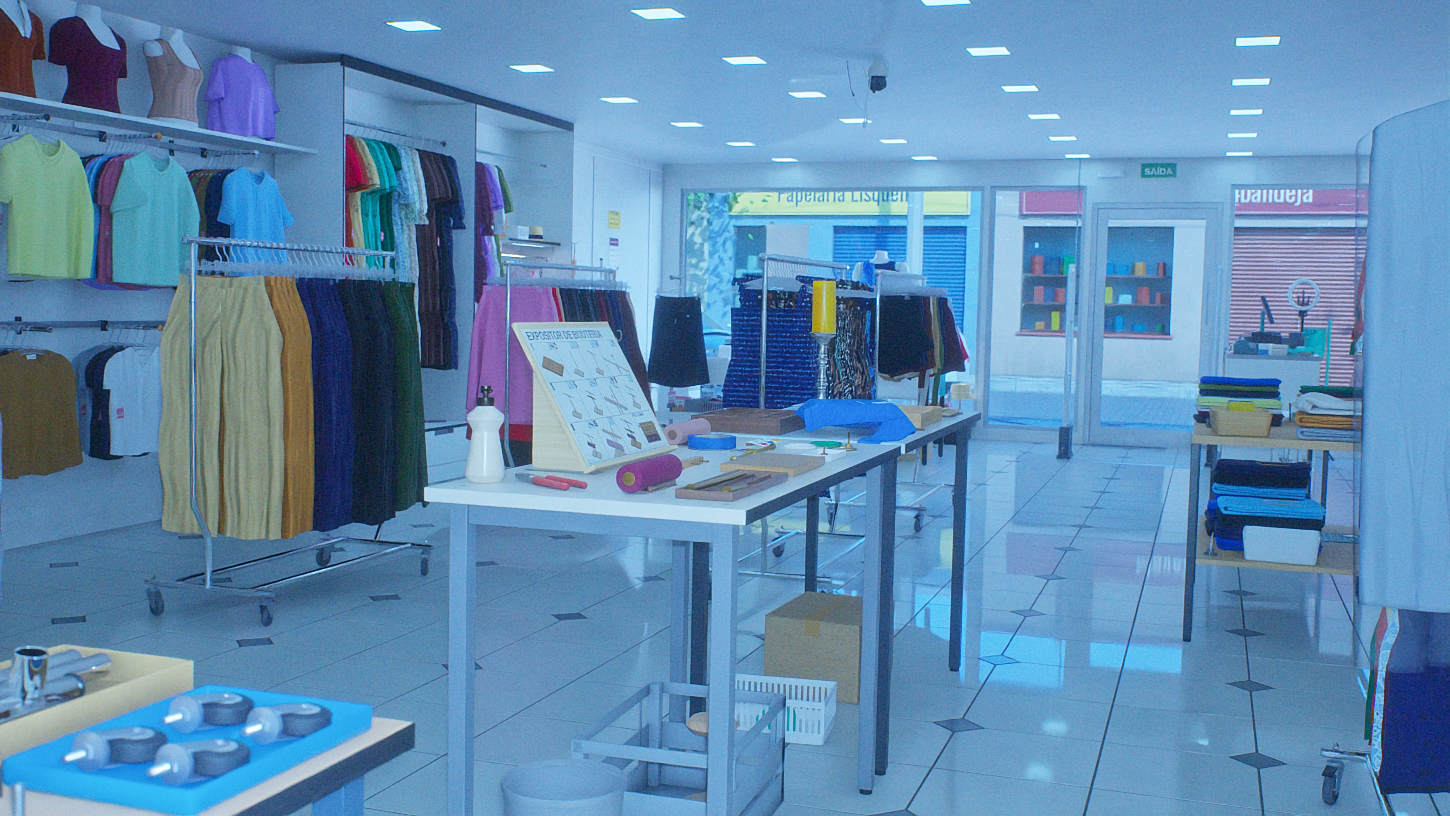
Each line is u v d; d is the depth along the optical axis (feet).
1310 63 24.677
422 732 12.579
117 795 3.598
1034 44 23.475
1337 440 16.113
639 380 26.465
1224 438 16.428
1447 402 8.556
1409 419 8.669
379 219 27.717
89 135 21.980
